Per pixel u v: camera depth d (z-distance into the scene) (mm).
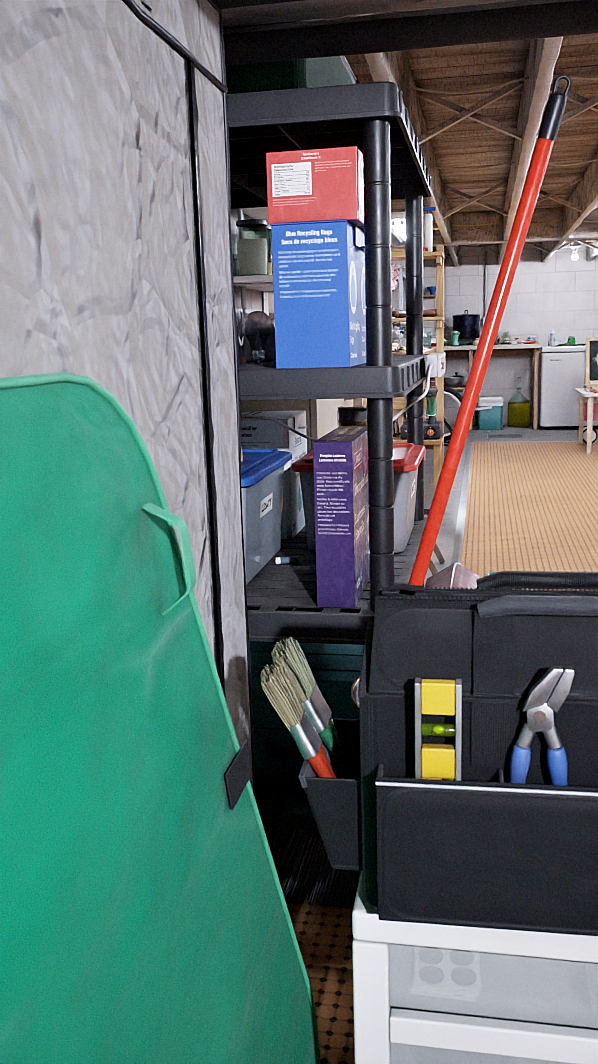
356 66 3302
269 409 2534
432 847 836
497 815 820
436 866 839
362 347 1702
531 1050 907
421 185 2264
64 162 842
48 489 665
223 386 1372
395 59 2763
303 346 1550
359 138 1753
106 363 939
